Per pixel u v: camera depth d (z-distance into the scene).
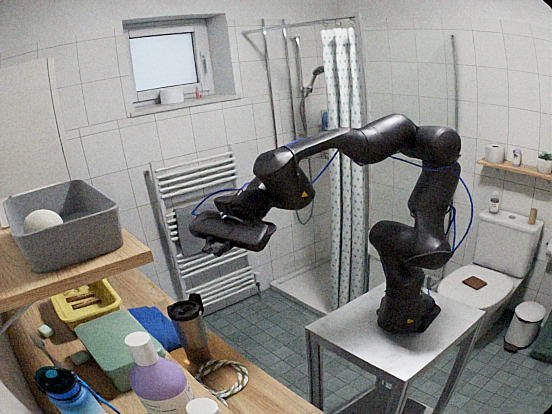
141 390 0.477
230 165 2.345
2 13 1.326
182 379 0.505
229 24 2.140
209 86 2.416
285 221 2.879
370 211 1.967
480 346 2.110
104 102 1.889
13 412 0.328
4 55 1.468
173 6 1.912
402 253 1.080
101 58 1.795
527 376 1.737
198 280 2.584
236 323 2.607
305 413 0.911
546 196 1.968
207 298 2.555
